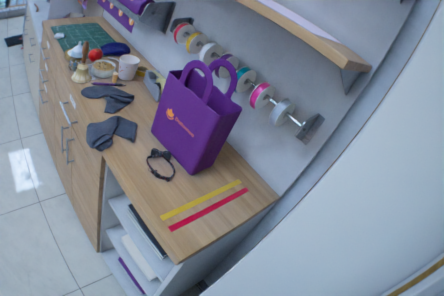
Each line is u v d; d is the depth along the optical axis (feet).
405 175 0.468
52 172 5.080
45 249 3.874
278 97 2.531
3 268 3.152
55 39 3.443
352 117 2.166
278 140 2.655
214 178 2.638
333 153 2.385
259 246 0.828
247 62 2.673
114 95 2.860
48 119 4.407
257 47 2.540
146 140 2.654
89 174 3.006
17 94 6.137
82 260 4.092
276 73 2.475
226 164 2.855
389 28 1.597
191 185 2.460
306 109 2.354
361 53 1.844
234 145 3.084
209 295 1.128
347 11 1.804
